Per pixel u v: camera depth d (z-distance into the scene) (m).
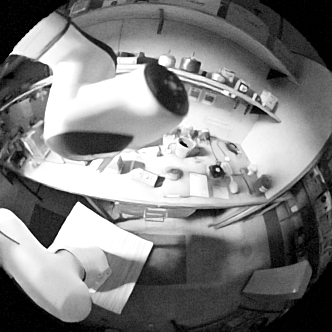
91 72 0.080
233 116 0.807
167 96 0.091
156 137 0.146
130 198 0.496
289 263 0.722
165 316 0.464
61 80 0.066
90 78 0.081
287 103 0.432
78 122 0.079
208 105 0.760
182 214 0.668
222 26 0.211
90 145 0.096
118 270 0.296
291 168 0.457
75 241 0.318
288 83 0.355
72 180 0.478
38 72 0.331
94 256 0.255
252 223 1.349
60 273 0.060
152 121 0.103
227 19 0.151
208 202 0.552
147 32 0.362
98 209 0.728
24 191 0.891
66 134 0.076
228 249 1.083
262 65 0.412
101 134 0.097
